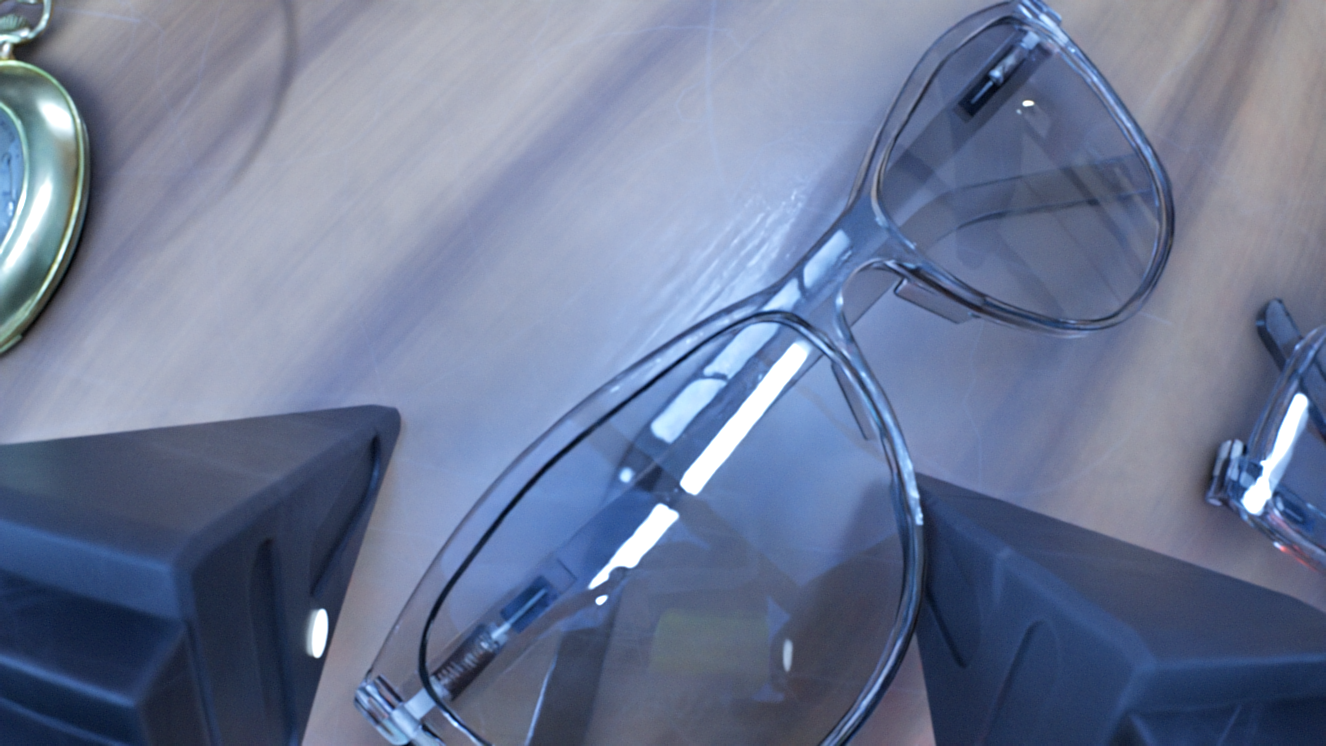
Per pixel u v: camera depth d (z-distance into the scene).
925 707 0.114
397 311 0.114
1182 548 0.123
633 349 0.117
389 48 0.120
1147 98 0.137
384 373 0.113
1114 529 0.122
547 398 0.115
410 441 0.112
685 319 0.119
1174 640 0.054
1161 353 0.128
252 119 0.116
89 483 0.055
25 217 0.101
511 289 0.117
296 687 0.070
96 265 0.109
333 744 0.104
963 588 0.085
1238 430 0.128
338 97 0.118
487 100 0.121
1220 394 0.129
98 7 0.116
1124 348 0.128
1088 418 0.125
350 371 0.112
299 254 0.114
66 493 0.051
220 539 0.053
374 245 0.115
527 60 0.123
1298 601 0.063
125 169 0.112
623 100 0.123
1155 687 0.052
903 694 0.114
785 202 0.124
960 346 0.124
